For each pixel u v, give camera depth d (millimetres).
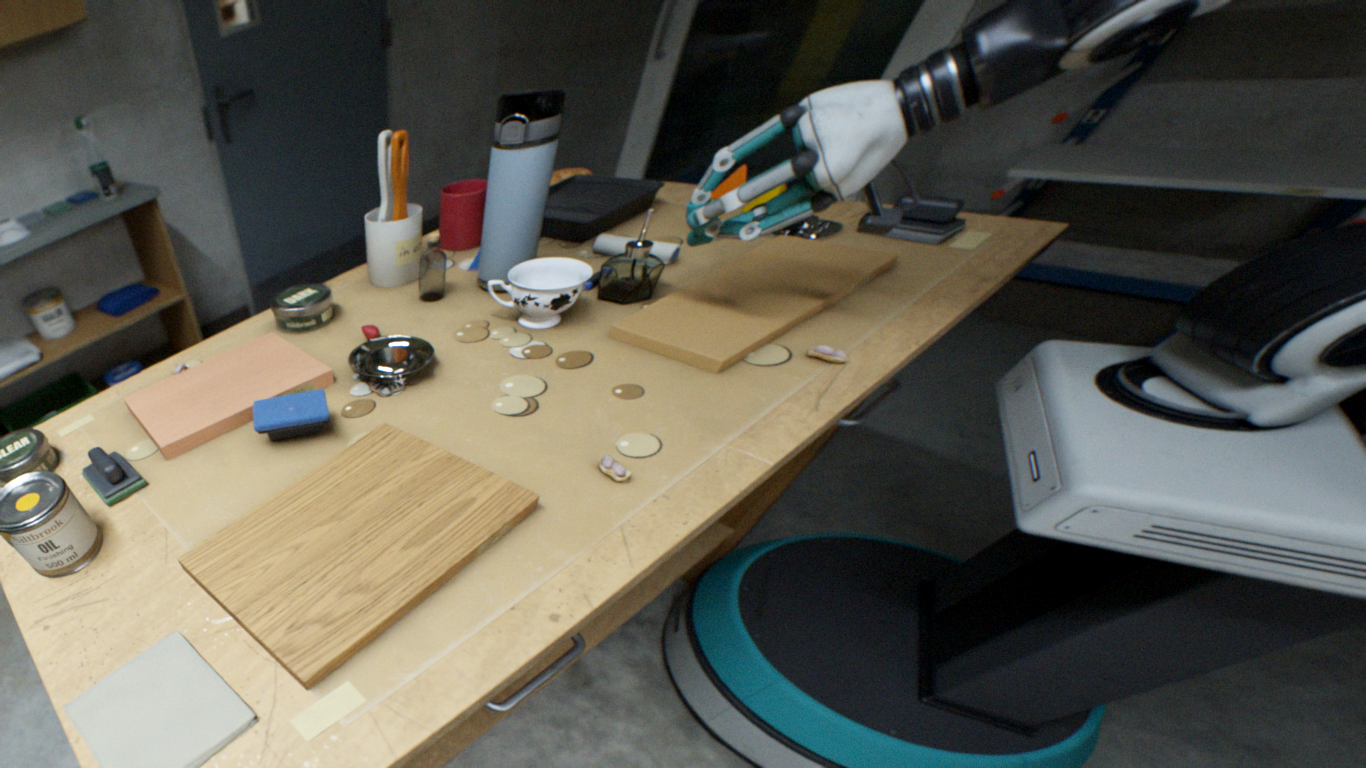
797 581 972
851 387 498
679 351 575
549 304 637
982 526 1188
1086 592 613
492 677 400
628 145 1744
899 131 387
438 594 458
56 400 2321
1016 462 545
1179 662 559
